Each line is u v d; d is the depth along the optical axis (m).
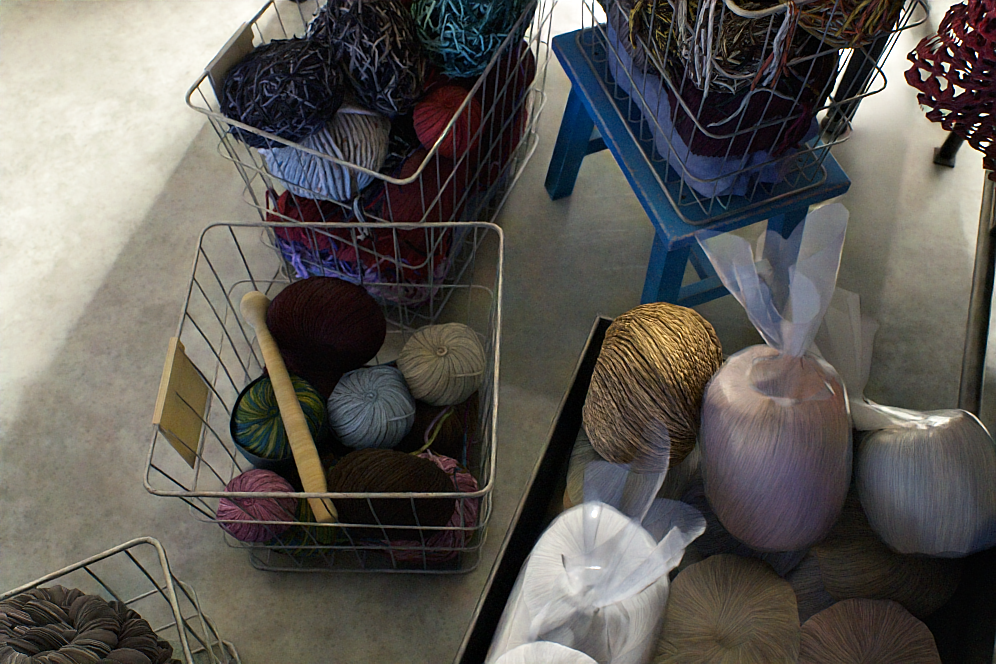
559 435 0.785
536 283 1.388
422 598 1.162
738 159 1.026
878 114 1.549
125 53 1.619
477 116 1.188
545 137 1.526
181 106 1.559
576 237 1.429
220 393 1.301
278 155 1.177
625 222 1.442
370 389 1.121
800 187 1.095
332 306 1.076
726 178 1.038
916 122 1.540
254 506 1.045
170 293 1.380
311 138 1.147
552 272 1.398
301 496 0.890
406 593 1.165
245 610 1.155
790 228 1.190
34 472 1.244
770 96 0.894
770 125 0.959
